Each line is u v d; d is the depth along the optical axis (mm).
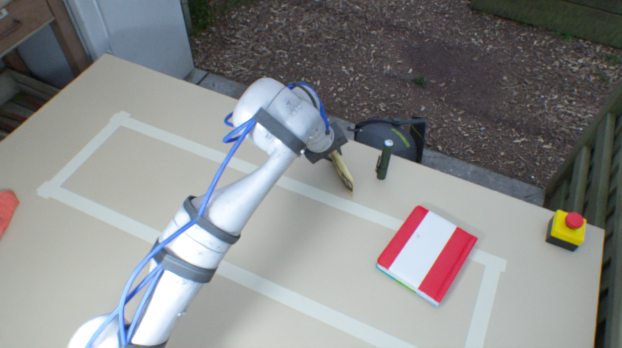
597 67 2766
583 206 1712
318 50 2777
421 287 1051
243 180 658
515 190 2184
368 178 1271
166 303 646
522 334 1023
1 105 2118
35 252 1108
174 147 1317
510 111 2519
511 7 2958
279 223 1176
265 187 650
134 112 1395
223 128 1366
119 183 1236
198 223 629
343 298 1061
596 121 1806
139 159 1287
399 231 1136
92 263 1095
